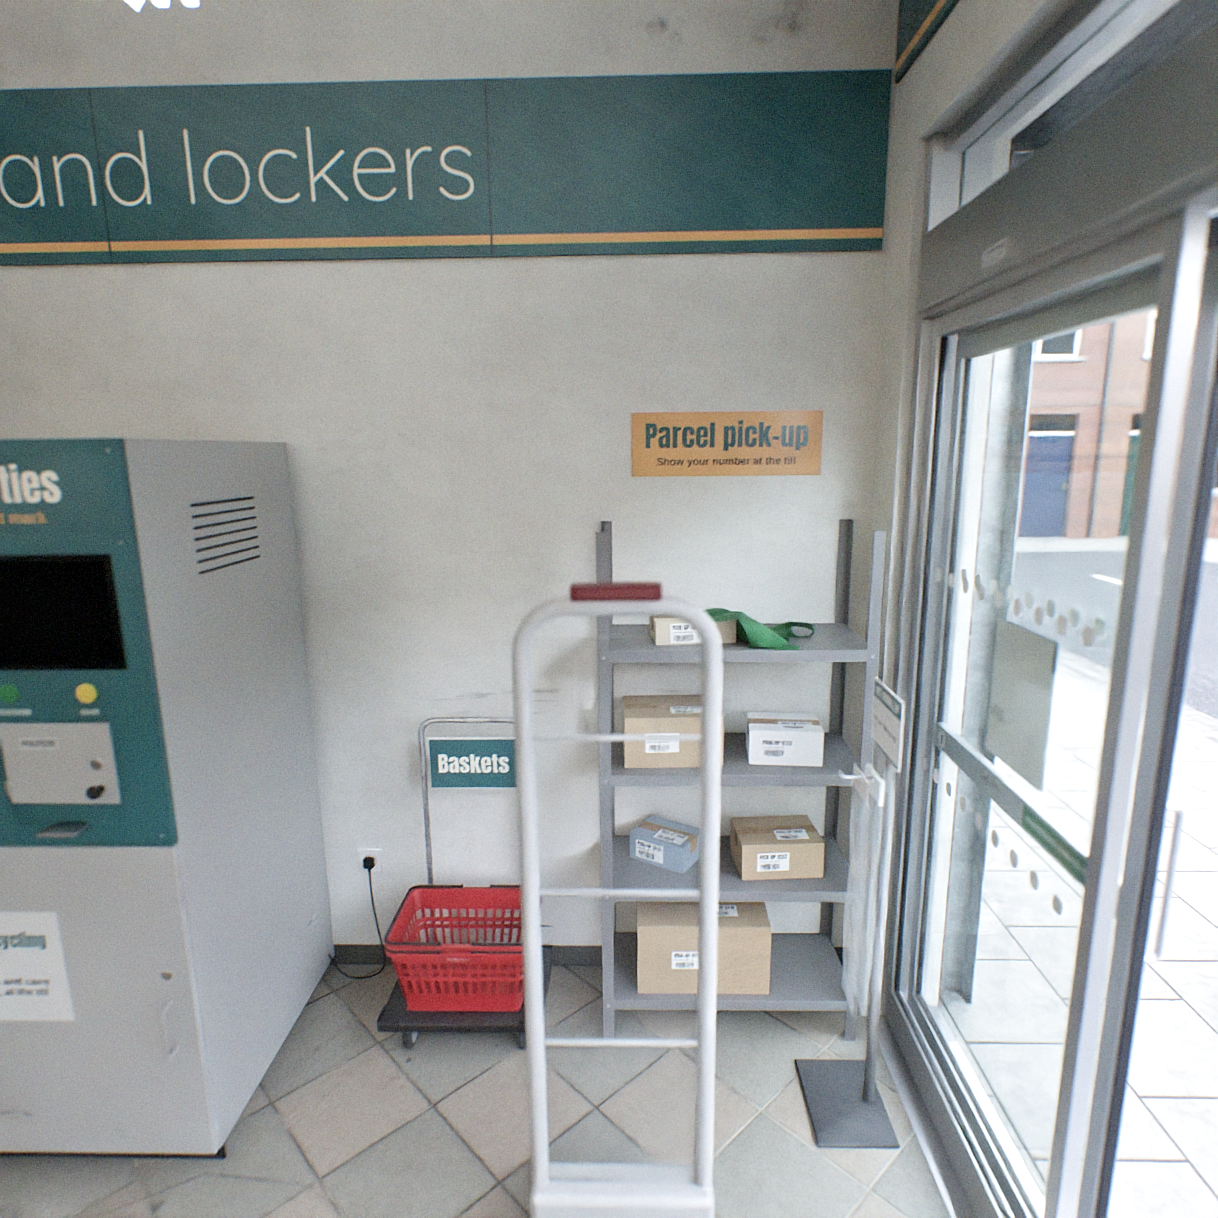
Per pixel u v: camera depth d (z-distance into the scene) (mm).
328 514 2507
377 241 2321
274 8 2214
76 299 2389
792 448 2427
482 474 2469
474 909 2786
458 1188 1969
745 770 2308
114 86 2265
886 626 2336
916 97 2066
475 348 2391
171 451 1809
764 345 2370
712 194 2274
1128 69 1692
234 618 2091
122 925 1856
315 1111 2204
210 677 1971
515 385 2411
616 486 2467
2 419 2469
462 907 2593
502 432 2441
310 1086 2291
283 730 2380
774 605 2534
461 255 2324
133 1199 1949
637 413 2417
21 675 1733
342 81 2248
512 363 2398
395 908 2792
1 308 2400
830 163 2250
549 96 2231
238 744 2108
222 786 2025
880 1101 2202
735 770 2308
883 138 2233
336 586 2555
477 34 2216
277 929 2333
